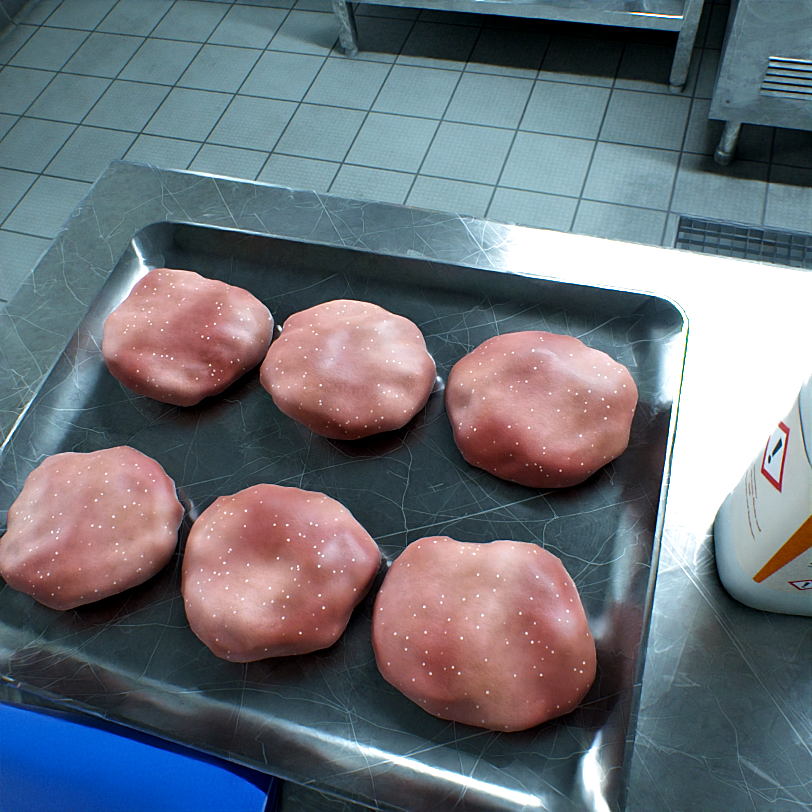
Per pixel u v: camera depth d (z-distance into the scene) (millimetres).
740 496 296
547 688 291
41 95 2155
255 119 1992
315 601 313
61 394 402
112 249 469
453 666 294
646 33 2000
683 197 1687
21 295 457
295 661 324
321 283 431
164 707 314
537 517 346
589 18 1771
